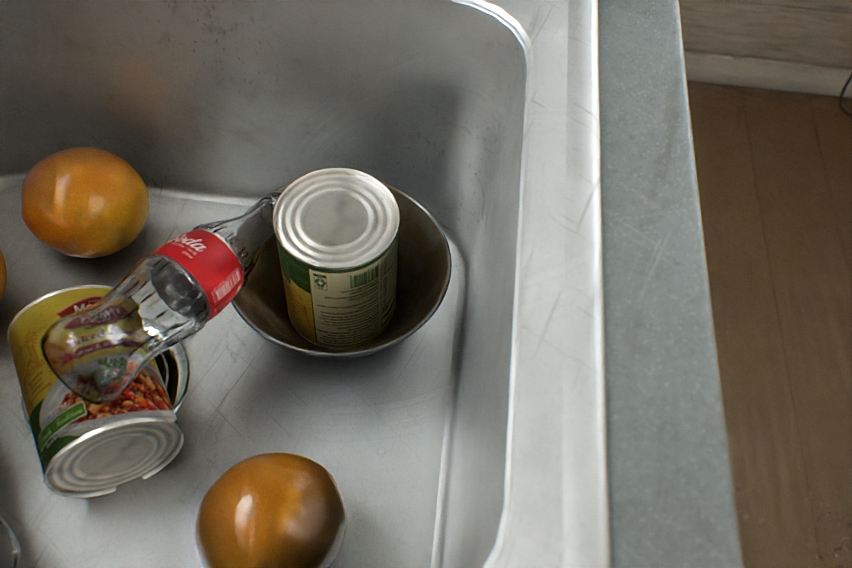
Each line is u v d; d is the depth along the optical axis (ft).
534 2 1.703
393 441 1.836
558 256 1.333
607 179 1.446
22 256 2.063
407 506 1.755
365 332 1.893
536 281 1.302
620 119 1.533
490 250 1.712
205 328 1.975
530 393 1.189
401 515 1.743
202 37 1.842
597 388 1.195
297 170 2.109
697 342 1.264
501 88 1.757
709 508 1.116
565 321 1.262
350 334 1.877
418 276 1.954
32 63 1.948
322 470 1.581
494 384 1.362
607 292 1.308
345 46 1.819
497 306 1.474
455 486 1.665
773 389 4.710
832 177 5.676
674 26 1.694
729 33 5.849
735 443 4.506
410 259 1.984
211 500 1.521
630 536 1.088
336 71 1.870
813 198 5.558
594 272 1.313
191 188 2.196
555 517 1.088
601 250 1.354
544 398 1.186
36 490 1.735
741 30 5.821
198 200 2.196
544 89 1.556
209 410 1.855
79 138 2.107
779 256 5.261
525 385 1.196
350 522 1.729
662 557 1.075
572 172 1.436
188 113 2.008
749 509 4.300
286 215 1.728
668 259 1.352
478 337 1.678
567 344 1.238
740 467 4.428
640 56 1.637
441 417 1.876
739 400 4.657
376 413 1.873
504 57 1.717
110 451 1.637
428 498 1.767
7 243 2.083
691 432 1.178
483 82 1.801
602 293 1.305
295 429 1.840
